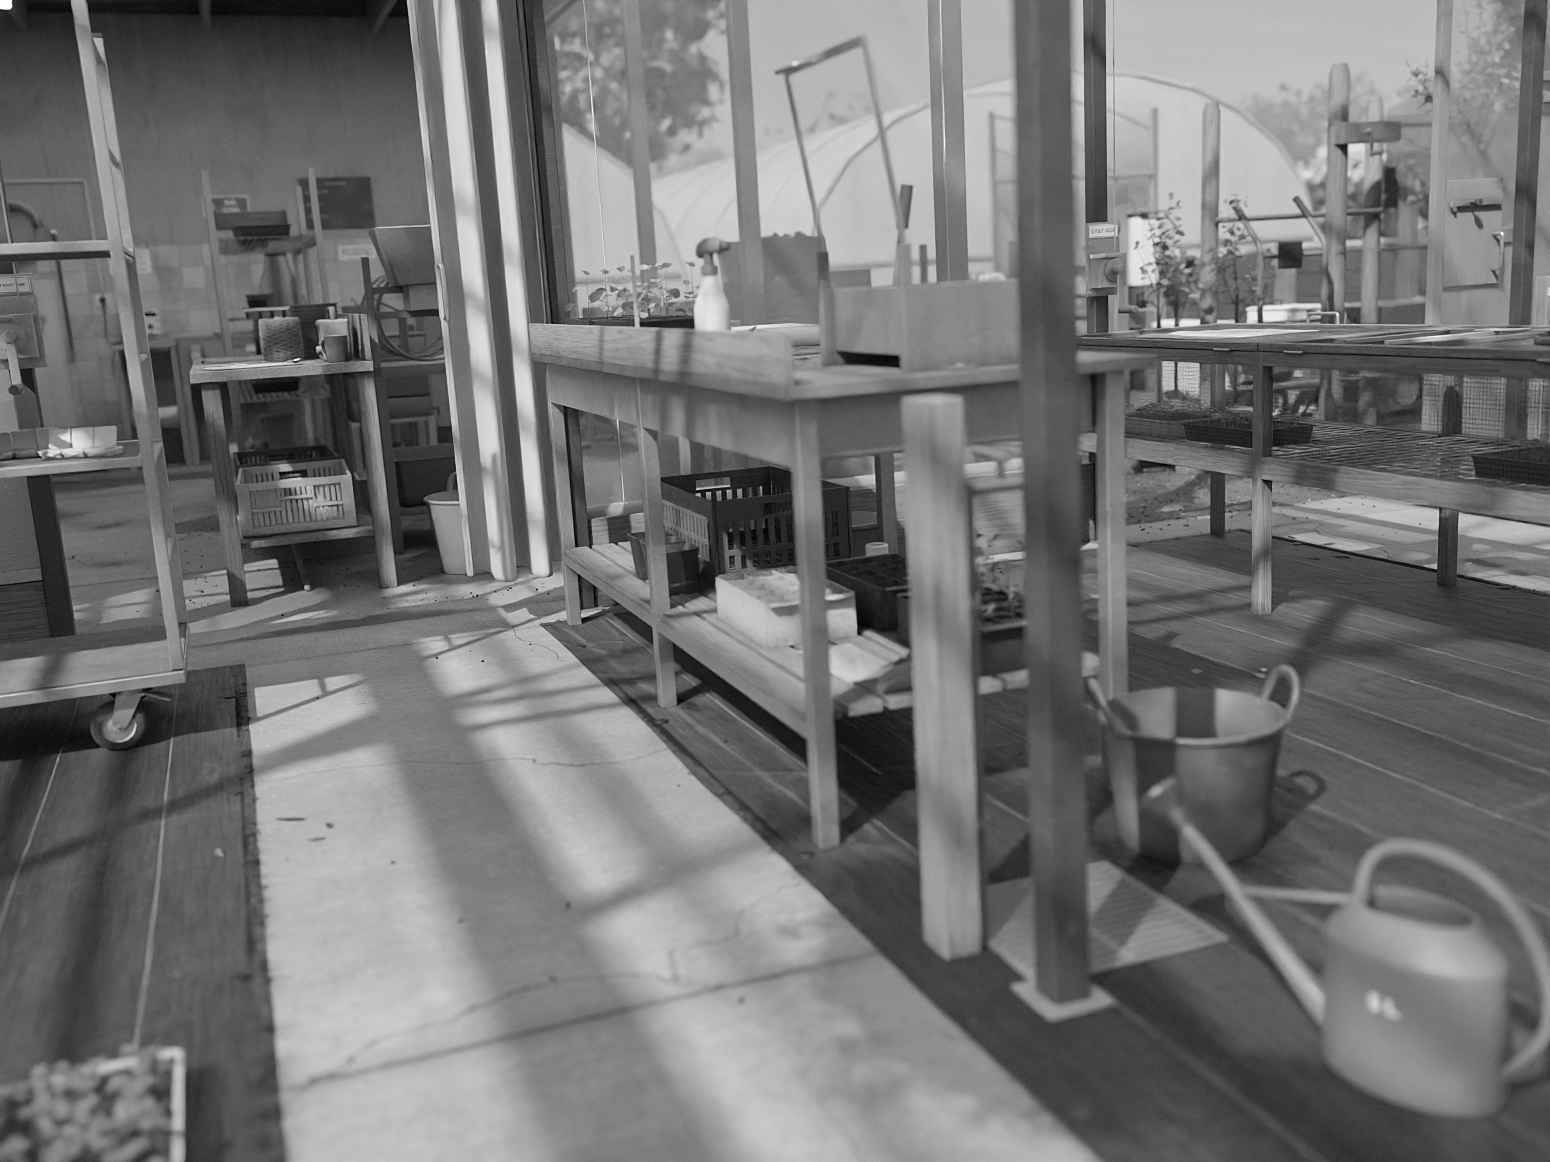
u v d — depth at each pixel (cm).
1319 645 392.1
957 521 213.9
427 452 678.1
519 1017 216.6
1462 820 269.4
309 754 349.4
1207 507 614.3
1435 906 187.6
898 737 335.0
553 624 469.8
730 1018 212.5
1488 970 176.1
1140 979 216.9
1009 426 277.2
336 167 1062.2
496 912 253.7
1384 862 252.9
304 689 408.7
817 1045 203.7
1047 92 185.8
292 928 252.5
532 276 477.3
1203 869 254.1
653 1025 211.9
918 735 225.2
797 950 232.6
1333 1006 189.0
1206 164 771.9
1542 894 237.7
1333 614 423.8
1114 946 226.7
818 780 270.3
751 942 236.3
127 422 993.9
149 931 254.8
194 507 802.2
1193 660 384.3
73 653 382.0
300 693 404.8
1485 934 179.5
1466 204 595.4
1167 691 279.2
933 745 220.6
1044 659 200.2
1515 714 326.9
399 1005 222.7
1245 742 248.8
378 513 539.8
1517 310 606.9
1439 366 354.0
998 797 293.6
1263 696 269.0
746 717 357.4
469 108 441.6
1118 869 255.0
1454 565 449.7
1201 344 437.4
